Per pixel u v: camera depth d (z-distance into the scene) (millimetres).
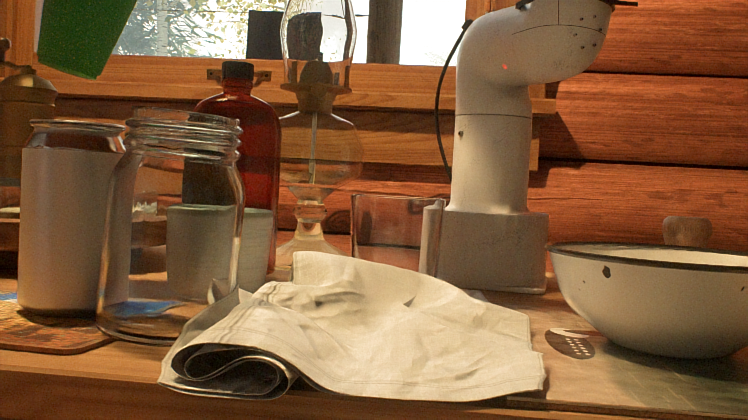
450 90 1367
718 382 402
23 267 486
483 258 753
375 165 1350
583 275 458
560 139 1311
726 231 1276
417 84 1374
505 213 765
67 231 478
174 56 1432
